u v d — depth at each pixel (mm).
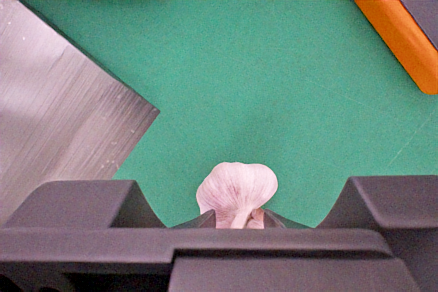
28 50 176
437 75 148
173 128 191
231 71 181
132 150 196
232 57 180
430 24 141
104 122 183
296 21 173
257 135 186
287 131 184
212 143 190
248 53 179
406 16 144
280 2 173
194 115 188
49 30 173
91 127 182
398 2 143
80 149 186
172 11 180
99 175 197
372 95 175
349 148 181
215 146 190
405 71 171
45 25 173
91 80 175
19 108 182
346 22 171
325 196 187
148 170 197
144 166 197
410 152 178
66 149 184
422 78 159
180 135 191
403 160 179
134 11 182
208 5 177
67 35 187
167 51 184
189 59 183
